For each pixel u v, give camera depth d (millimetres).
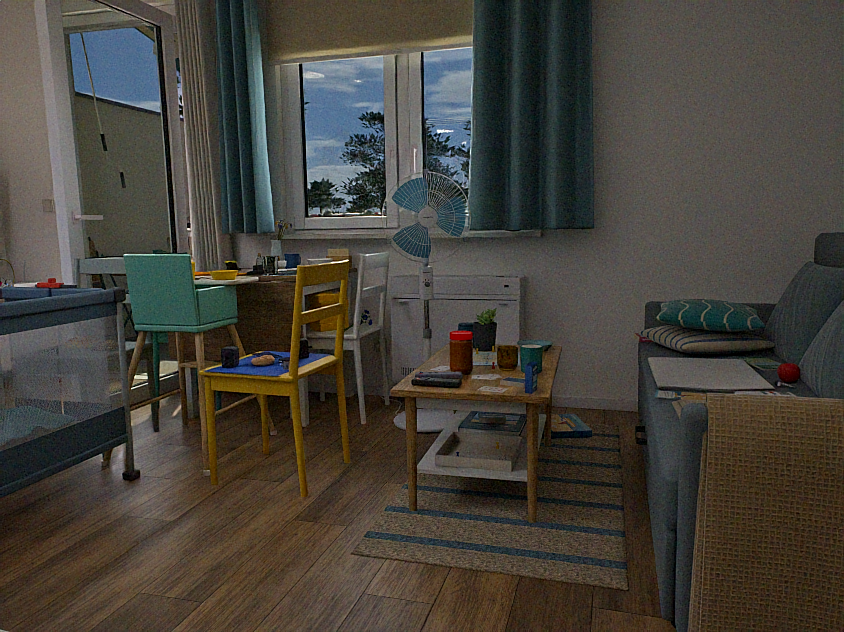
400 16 3494
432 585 1809
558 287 3488
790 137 3099
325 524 2189
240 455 2872
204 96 3721
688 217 3265
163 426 3321
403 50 3504
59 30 3207
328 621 1654
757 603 1365
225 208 3827
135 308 2783
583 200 3282
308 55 3667
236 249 4006
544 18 3238
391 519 2209
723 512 1363
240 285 3196
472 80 3277
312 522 2206
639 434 3075
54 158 3240
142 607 1736
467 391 2136
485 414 2756
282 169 3881
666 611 1551
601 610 1685
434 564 1916
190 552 2021
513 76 3181
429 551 1989
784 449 1326
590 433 3025
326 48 3632
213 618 1679
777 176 3134
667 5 3172
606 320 3440
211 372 2467
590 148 3209
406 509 2286
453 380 2200
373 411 3521
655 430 1870
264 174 3662
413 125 3628
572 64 3192
